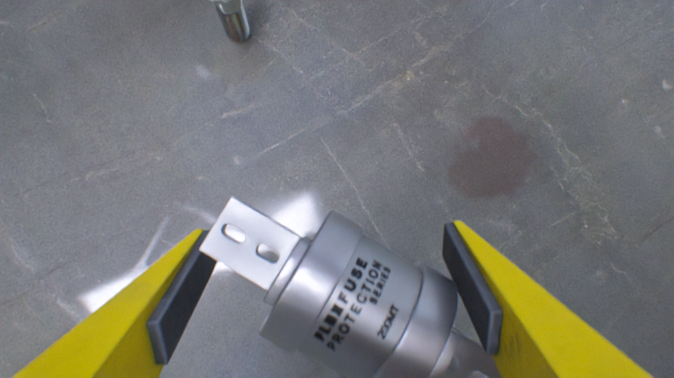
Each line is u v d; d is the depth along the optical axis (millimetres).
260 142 217
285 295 74
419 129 224
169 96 215
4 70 209
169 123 214
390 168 222
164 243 209
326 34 224
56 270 204
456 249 87
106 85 212
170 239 209
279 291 75
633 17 240
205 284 91
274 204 215
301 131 219
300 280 74
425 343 75
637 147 234
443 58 229
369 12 227
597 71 236
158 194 210
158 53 216
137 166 211
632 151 234
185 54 217
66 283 204
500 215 225
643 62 238
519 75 232
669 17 242
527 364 59
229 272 210
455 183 224
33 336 201
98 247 206
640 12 241
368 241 85
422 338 75
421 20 229
